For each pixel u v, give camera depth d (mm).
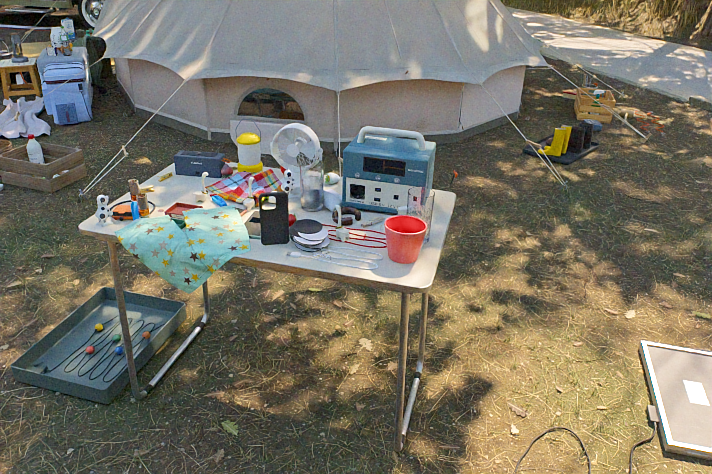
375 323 2404
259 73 3930
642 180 3941
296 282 2658
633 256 2986
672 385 2075
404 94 4176
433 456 1798
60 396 1964
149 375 2073
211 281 2640
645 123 5187
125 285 2584
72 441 1795
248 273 2713
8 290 2506
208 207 1723
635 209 3511
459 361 2208
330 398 2010
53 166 3388
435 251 1535
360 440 1849
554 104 5651
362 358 2199
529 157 4264
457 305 2539
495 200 3545
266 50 4026
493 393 2059
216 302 2495
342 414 1946
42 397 1956
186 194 1800
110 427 1853
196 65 4018
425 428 1903
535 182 3835
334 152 4207
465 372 2154
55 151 3654
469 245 3029
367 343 2279
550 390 2082
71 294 2505
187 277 1540
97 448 1773
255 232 1571
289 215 1604
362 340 2293
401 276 1419
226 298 2525
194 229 1572
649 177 3991
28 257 2764
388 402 2003
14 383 2004
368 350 2248
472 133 4642
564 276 2785
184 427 1861
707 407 1979
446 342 2308
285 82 4022
